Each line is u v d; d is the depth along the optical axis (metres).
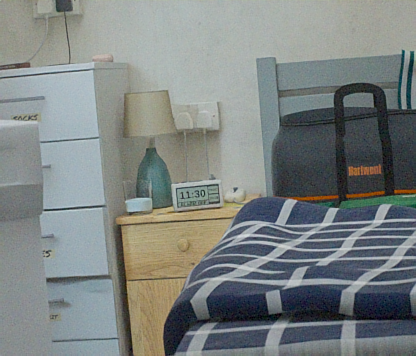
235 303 1.495
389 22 3.172
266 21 3.216
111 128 2.992
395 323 1.409
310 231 2.056
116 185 3.006
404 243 1.824
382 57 3.130
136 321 2.951
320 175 2.863
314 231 2.051
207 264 1.734
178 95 3.271
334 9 3.188
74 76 2.840
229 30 3.232
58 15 3.253
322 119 3.059
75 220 2.844
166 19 3.252
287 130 2.916
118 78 3.124
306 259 1.745
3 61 3.326
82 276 2.894
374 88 2.873
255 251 1.815
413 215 2.100
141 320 2.949
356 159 2.846
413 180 2.844
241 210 2.242
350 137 2.861
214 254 1.833
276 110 3.167
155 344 2.951
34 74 2.896
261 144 3.256
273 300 1.481
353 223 2.112
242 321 1.498
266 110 3.170
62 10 3.220
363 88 2.874
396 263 1.647
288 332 1.410
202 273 1.661
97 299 2.895
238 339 1.396
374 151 2.836
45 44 3.304
